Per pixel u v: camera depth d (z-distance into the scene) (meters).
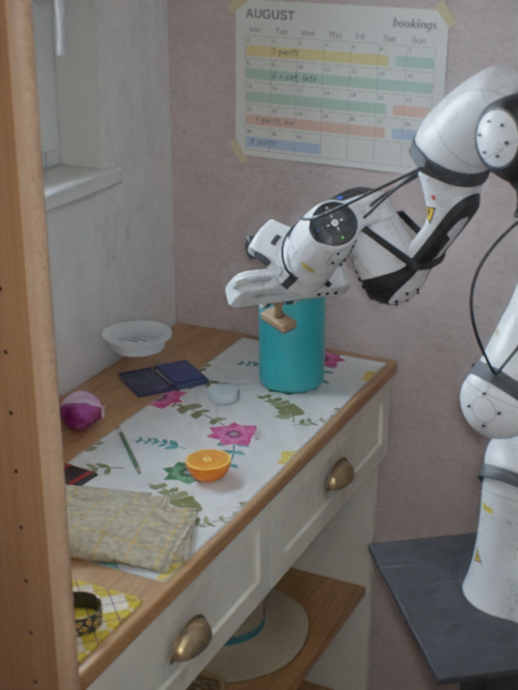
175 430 1.984
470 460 2.297
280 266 1.784
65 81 2.124
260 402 2.091
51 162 2.155
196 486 1.798
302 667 2.211
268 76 2.212
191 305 2.471
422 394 2.295
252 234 2.346
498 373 1.439
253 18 2.187
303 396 2.116
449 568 1.727
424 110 2.099
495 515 1.583
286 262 1.768
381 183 2.185
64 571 1.183
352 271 2.274
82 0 2.051
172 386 2.146
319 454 1.998
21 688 1.263
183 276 2.455
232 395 2.083
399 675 2.553
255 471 1.844
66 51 2.102
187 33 2.261
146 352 2.138
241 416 2.036
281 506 1.878
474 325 1.427
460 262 2.167
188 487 1.795
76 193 2.043
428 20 2.041
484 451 2.276
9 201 1.044
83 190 2.061
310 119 2.203
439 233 1.623
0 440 1.150
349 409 2.070
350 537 2.443
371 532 2.415
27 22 0.985
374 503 2.392
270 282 1.842
